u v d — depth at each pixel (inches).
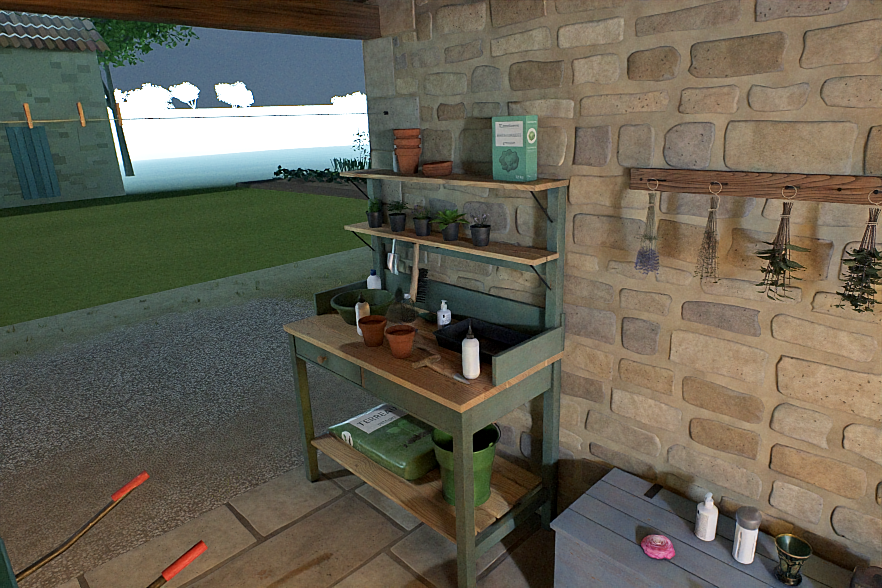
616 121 72.43
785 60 57.78
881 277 52.73
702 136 65.07
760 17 58.22
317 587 86.23
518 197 86.53
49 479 115.58
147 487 111.96
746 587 61.75
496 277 93.96
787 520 68.97
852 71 54.11
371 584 86.37
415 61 95.23
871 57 52.70
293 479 112.66
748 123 61.40
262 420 135.74
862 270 53.68
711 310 69.26
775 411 66.62
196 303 228.13
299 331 98.93
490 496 90.89
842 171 56.40
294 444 125.05
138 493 110.19
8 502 108.84
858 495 62.36
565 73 75.94
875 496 61.43
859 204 55.32
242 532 98.47
